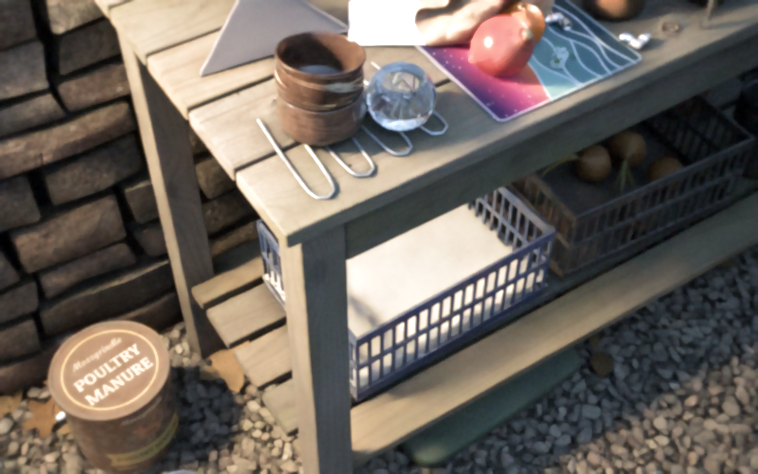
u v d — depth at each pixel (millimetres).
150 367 1709
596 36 1242
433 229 1832
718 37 1243
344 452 1470
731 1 1293
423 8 1214
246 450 1835
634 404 1899
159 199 1666
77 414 1646
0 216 1614
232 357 1958
